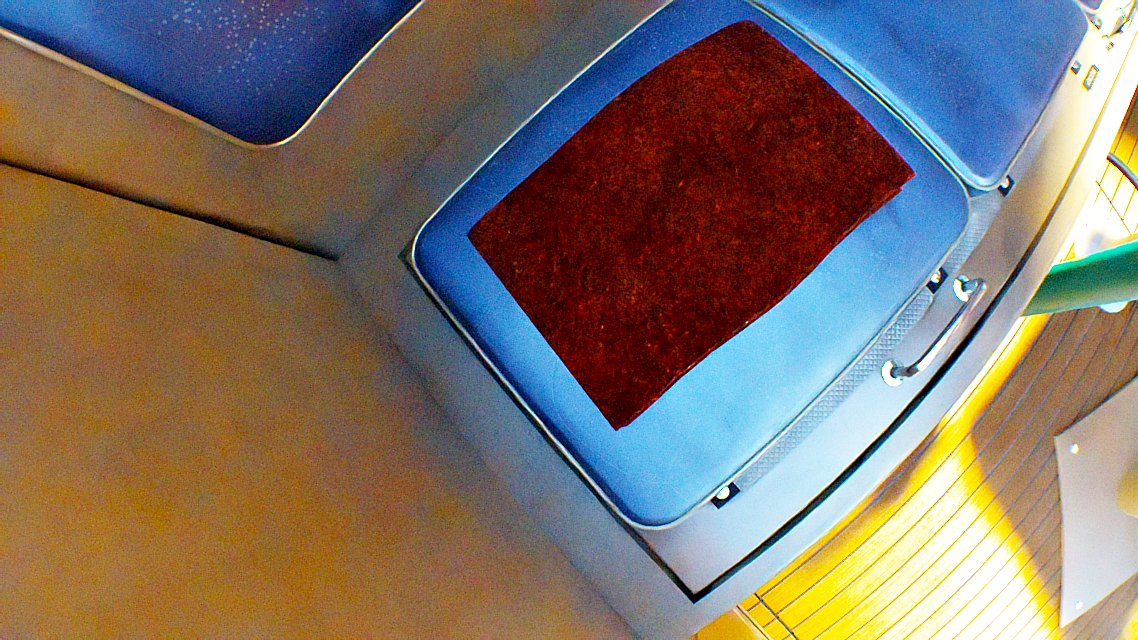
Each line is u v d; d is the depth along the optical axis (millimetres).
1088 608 465
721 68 275
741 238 268
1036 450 573
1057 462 549
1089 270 308
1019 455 585
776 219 263
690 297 274
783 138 263
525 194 305
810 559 693
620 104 292
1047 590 524
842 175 252
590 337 290
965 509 614
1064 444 541
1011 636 540
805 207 258
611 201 290
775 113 265
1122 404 490
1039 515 556
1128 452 474
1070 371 555
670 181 281
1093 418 518
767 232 264
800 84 260
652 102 286
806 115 259
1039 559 543
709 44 277
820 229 255
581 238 294
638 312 282
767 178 265
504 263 308
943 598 607
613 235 288
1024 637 527
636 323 282
